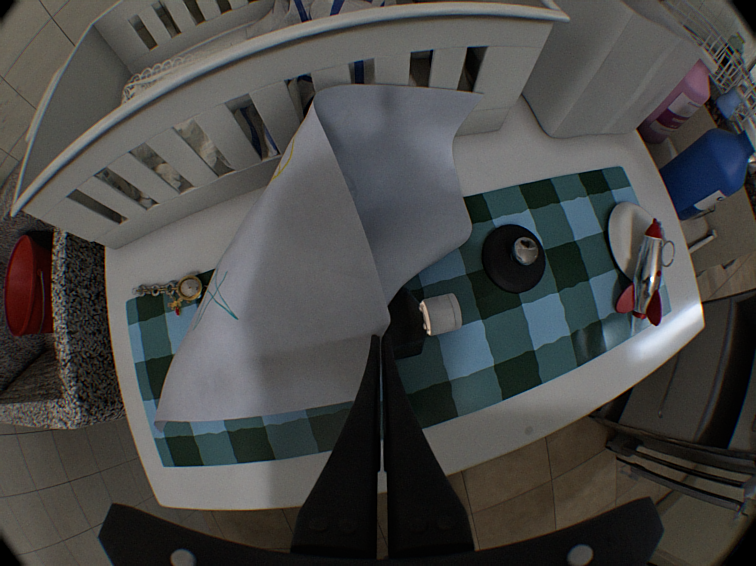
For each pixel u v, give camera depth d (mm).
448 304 204
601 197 239
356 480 74
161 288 234
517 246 206
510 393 213
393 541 57
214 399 181
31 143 121
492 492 941
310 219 168
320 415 216
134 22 242
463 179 245
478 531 909
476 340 222
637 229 210
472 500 940
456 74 173
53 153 153
